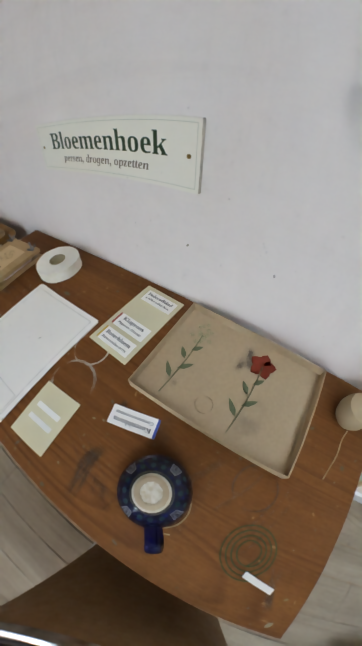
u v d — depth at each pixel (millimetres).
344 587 577
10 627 110
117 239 556
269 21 115
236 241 375
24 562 666
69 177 481
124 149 343
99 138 348
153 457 296
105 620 187
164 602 287
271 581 224
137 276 603
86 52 221
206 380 430
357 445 346
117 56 216
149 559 253
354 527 765
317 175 230
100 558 459
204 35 157
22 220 808
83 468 333
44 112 358
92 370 441
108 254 627
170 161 320
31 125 404
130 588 309
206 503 307
